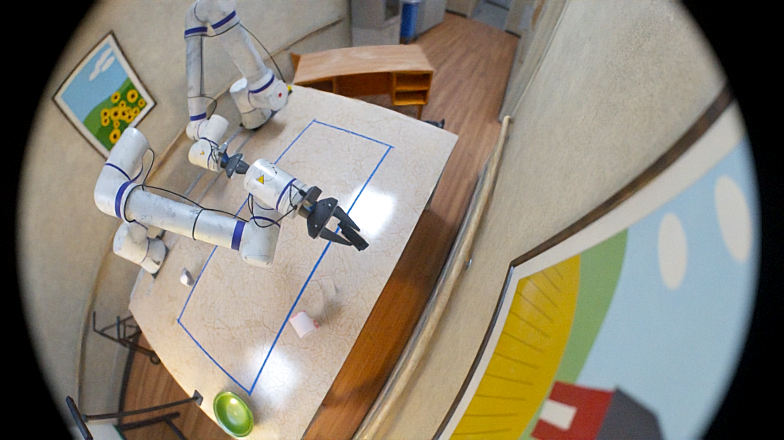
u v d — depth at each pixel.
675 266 0.091
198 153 0.714
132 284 1.251
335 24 2.205
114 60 0.405
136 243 0.666
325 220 0.580
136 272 1.287
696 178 0.071
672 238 0.101
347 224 0.617
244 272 0.882
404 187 1.058
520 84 1.963
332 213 0.601
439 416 0.445
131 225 0.641
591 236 0.250
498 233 0.785
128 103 0.714
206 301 0.819
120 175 0.336
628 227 0.175
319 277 0.892
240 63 0.708
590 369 0.151
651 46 0.106
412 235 1.917
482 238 0.994
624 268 0.164
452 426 0.343
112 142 0.720
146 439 0.855
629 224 0.174
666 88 0.103
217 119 0.736
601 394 0.118
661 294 0.100
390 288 1.750
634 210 0.169
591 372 0.147
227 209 0.993
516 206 0.702
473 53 3.344
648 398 0.065
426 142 1.172
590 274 0.225
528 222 0.549
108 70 0.403
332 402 1.404
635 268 0.147
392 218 0.997
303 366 0.758
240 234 0.546
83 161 0.513
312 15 1.808
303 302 0.852
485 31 4.068
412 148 1.151
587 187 0.313
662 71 0.101
